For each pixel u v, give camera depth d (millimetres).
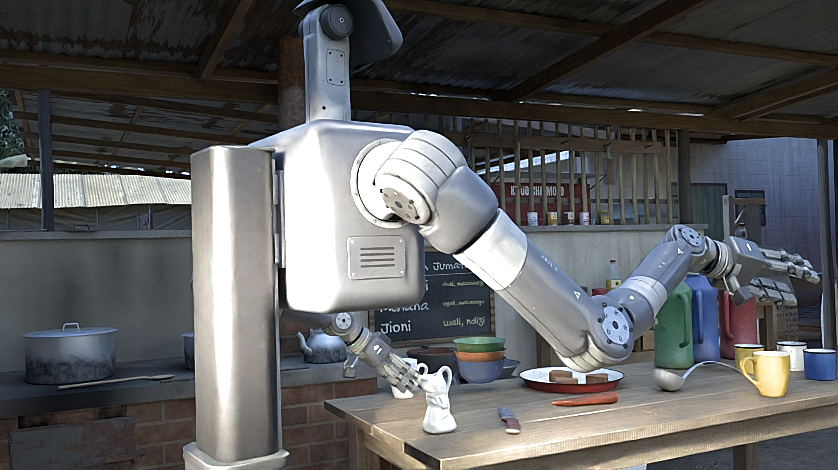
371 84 4307
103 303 3433
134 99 7362
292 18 3398
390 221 1042
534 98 4808
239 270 998
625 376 2242
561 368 2269
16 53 3509
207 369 1021
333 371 3104
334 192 994
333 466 3111
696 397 1910
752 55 4242
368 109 4128
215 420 997
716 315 2451
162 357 3539
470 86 4588
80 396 2680
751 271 1258
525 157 9132
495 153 10215
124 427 2747
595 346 988
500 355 2035
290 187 1038
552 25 3586
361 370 3160
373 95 4125
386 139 1042
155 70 3781
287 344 3441
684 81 4831
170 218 20938
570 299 984
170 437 2830
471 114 4399
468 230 940
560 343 1002
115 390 2732
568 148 4713
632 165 4989
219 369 992
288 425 3033
